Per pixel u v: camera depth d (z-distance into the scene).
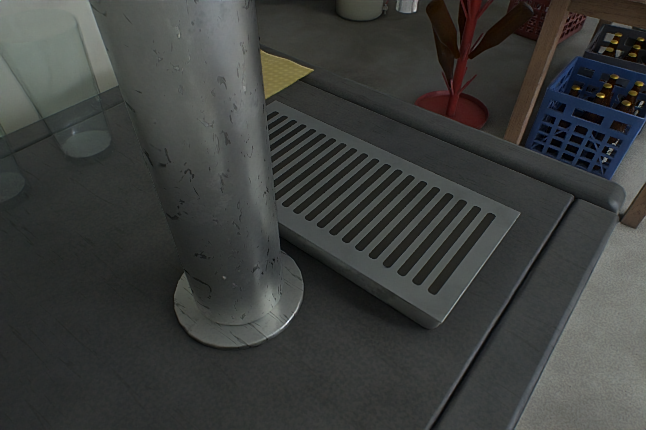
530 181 0.502
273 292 0.364
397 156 0.484
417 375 0.345
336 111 0.598
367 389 0.337
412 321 0.378
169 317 0.380
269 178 0.295
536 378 0.346
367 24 2.943
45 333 0.370
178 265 0.418
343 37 2.810
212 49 0.209
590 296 1.478
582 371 1.300
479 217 0.420
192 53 0.206
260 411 0.326
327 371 0.347
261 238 0.312
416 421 0.322
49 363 0.352
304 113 0.595
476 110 2.233
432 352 0.358
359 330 0.372
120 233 0.446
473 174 0.510
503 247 0.435
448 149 0.542
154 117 0.230
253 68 0.237
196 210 0.274
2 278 0.408
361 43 2.753
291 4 3.169
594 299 1.470
